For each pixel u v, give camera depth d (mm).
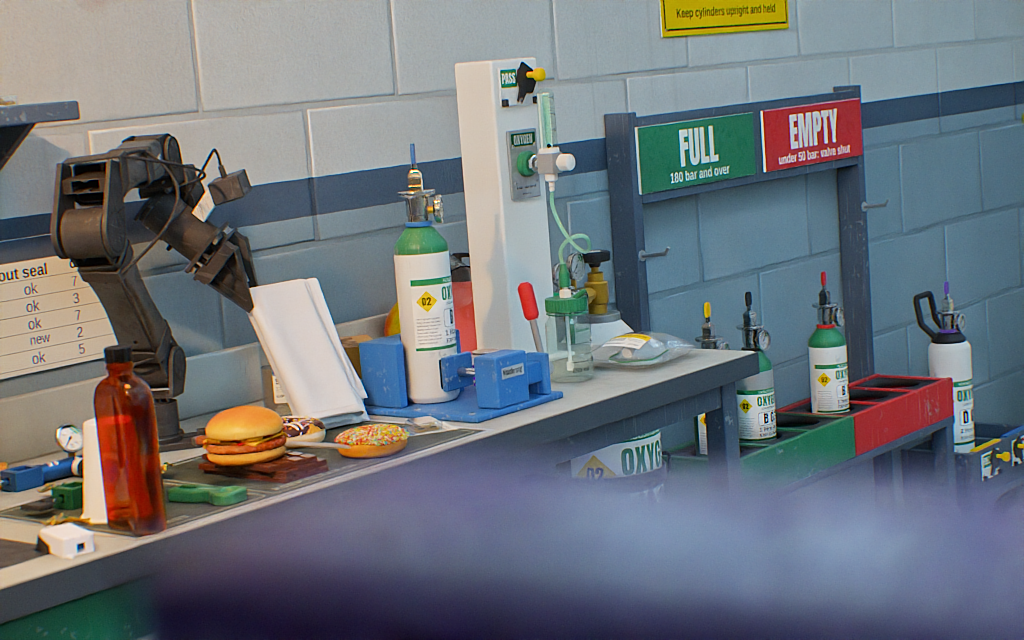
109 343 2823
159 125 2891
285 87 3091
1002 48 5146
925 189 4828
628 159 3737
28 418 2686
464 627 154
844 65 4491
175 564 170
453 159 3419
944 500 171
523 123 3139
